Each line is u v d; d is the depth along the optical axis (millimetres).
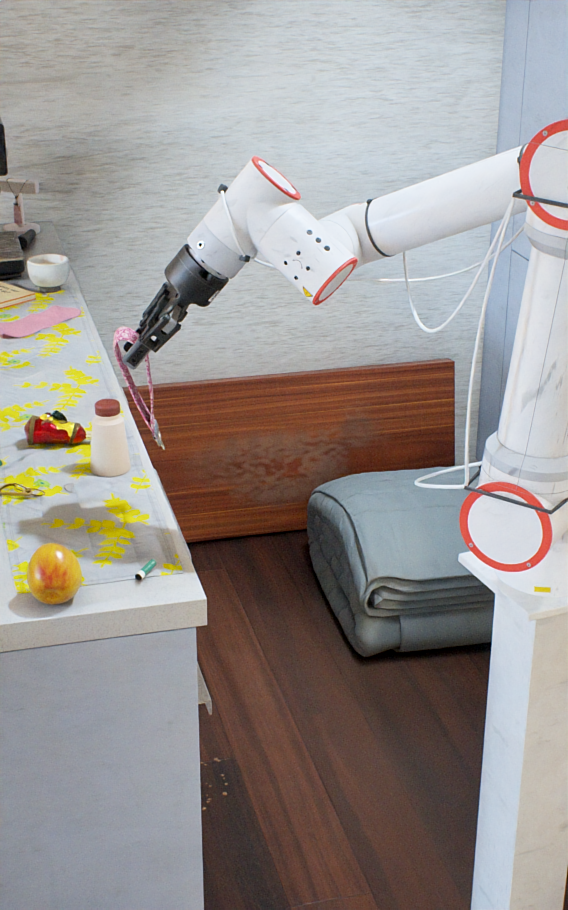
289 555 3739
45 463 2076
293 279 1703
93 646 1692
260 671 3208
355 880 2554
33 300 2839
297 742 2952
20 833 1780
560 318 1494
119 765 1775
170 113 3433
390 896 2515
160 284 3609
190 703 1763
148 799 1808
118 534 1862
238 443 3752
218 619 3427
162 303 1764
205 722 3020
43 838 1792
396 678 3181
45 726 1722
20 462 2082
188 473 3739
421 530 3213
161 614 1698
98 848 1821
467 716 3040
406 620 3210
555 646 1820
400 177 3654
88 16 3290
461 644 3273
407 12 3478
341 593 3430
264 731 2989
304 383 3755
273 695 3117
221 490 3775
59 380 2408
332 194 3626
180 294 1742
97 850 1822
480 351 3929
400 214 1706
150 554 1809
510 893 1979
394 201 1716
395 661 3248
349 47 3478
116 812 1804
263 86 3464
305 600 3514
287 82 3475
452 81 3581
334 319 3775
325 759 2896
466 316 3872
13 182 3303
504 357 3775
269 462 3789
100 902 1859
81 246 3515
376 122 3576
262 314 3716
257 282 3674
